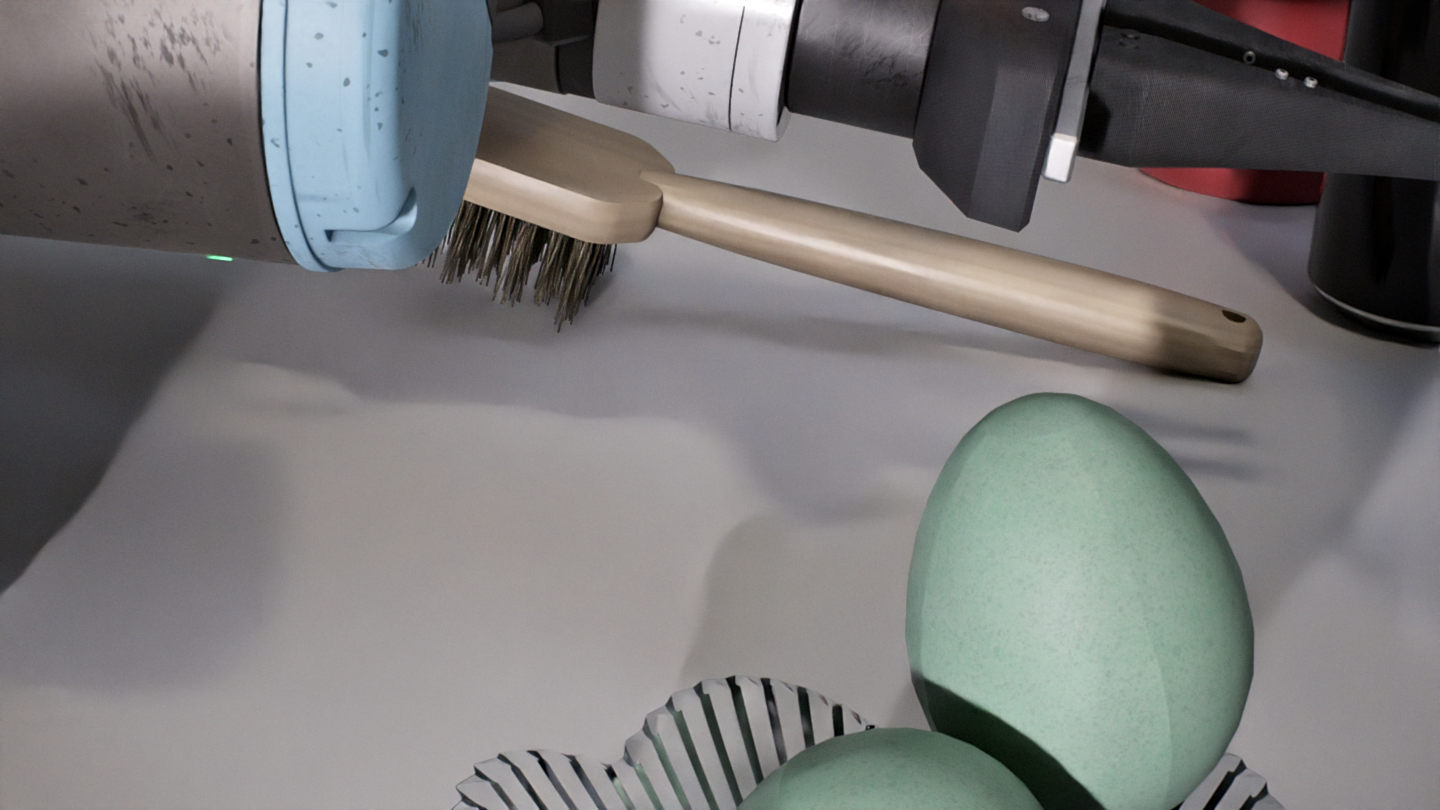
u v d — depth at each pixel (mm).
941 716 458
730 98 582
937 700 458
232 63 425
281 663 562
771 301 756
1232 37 592
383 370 699
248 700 548
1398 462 682
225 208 443
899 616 595
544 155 722
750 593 601
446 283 729
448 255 725
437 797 520
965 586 447
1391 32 722
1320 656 589
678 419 682
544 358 712
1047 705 442
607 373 705
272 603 585
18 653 560
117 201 446
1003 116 534
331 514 624
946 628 450
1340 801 536
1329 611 608
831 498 646
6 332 708
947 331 743
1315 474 673
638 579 604
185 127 431
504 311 739
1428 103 589
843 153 873
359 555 607
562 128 743
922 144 565
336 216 441
